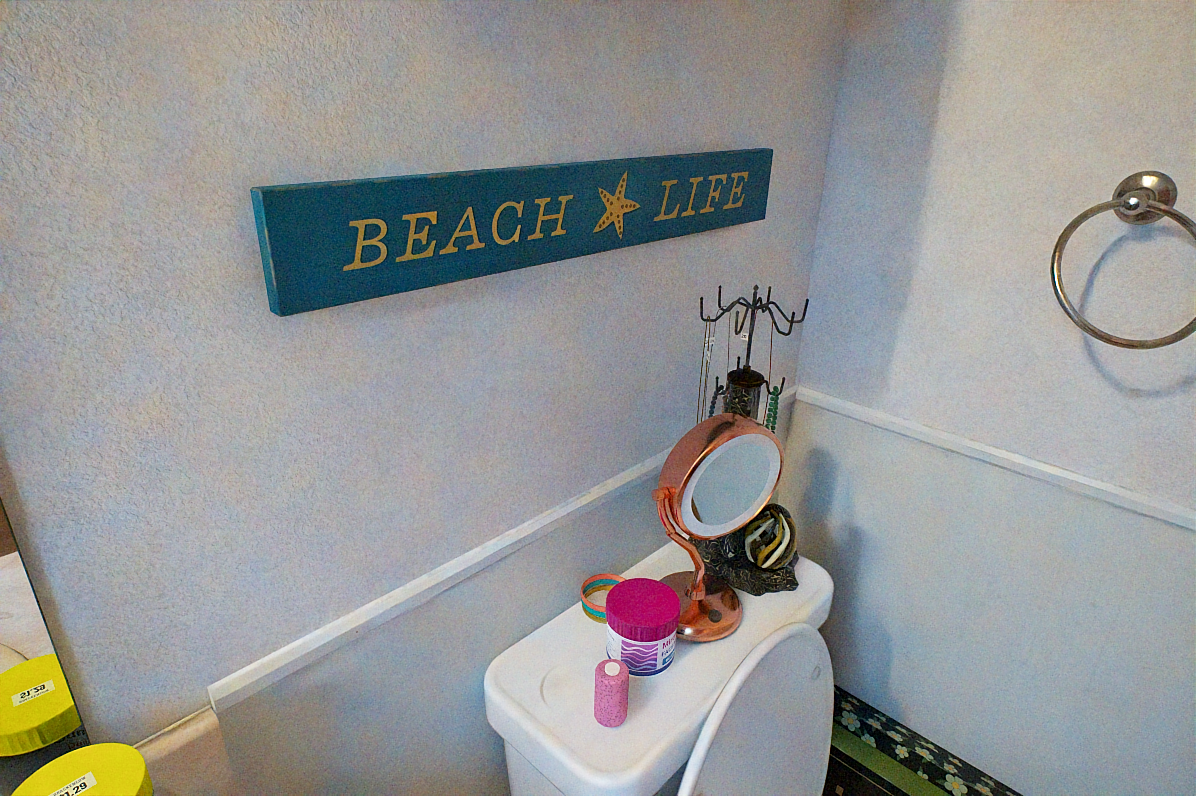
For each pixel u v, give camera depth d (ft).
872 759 3.699
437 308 1.988
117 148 1.350
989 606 3.385
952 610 3.523
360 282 1.708
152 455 1.557
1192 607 2.810
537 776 2.472
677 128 2.500
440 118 1.822
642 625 2.411
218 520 1.709
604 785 2.139
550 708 2.389
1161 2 2.392
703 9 2.417
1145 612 2.931
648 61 2.301
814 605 2.894
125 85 1.331
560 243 2.145
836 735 3.834
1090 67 2.569
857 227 3.324
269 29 1.478
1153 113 2.484
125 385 1.479
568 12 2.015
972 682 3.554
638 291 2.610
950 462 3.325
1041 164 2.754
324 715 2.124
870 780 3.626
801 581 3.037
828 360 3.617
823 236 3.453
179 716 1.785
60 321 1.365
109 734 1.670
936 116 2.963
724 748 2.421
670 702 2.424
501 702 2.406
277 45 1.498
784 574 2.929
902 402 3.407
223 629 1.803
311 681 2.052
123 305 1.433
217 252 1.532
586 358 2.509
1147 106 2.490
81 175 1.323
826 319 3.563
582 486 2.711
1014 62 2.724
